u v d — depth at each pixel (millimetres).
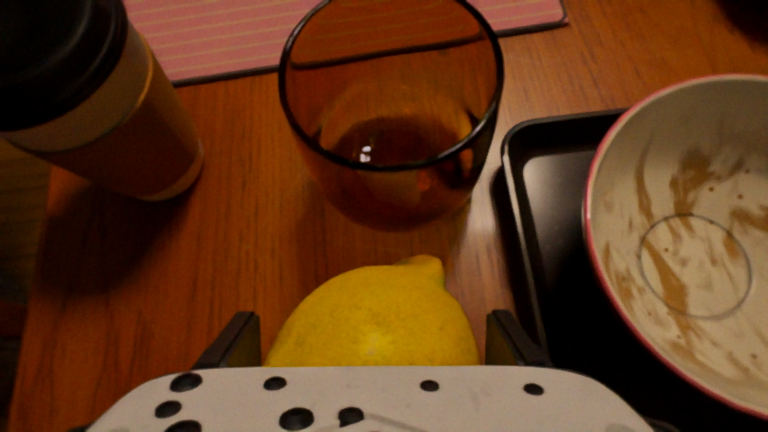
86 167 190
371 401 86
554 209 225
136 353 222
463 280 223
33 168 1078
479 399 87
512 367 100
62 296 234
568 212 224
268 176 249
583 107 250
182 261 236
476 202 236
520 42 266
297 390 90
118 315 228
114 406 89
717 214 206
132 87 176
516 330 147
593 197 176
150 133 194
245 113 263
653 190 205
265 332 221
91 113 166
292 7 283
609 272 190
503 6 272
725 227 205
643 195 205
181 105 220
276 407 85
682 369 142
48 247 243
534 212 225
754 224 200
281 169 249
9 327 432
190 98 269
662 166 203
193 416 83
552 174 231
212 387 92
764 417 137
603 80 254
